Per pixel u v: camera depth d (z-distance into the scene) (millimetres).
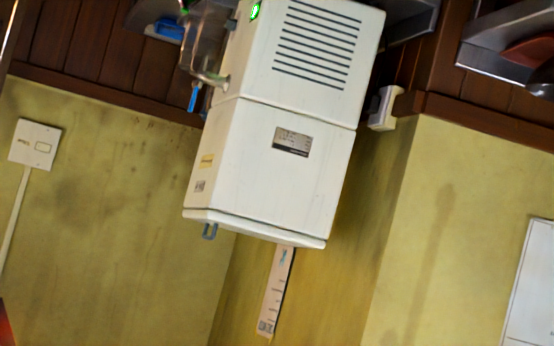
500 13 2182
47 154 3474
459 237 2343
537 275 2377
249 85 2376
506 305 2364
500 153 2368
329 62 2417
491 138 2365
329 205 2410
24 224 3483
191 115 3590
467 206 2349
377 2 2458
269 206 2380
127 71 3565
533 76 2177
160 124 3586
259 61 2382
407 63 2493
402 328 2311
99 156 3540
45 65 3507
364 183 2550
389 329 2304
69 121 3521
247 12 2536
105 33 3552
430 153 2333
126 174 3558
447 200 2339
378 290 2301
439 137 2338
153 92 3582
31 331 3481
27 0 3503
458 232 2343
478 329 2349
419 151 2327
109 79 3552
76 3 3533
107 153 3546
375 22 2443
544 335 2378
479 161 2357
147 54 3580
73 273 3514
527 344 2369
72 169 3520
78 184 3523
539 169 2388
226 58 2632
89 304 3523
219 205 2356
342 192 2688
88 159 3532
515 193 2374
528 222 2380
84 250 3523
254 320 3134
